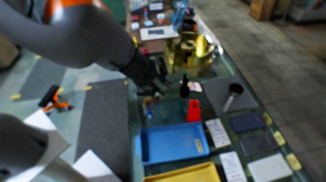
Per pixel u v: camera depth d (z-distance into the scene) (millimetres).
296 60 2353
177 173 501
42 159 670
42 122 802
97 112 1781
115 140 1555
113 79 2131
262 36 2840
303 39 2784
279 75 2127
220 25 3112
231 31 2950
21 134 607
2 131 536
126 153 1465
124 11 3035
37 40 248
